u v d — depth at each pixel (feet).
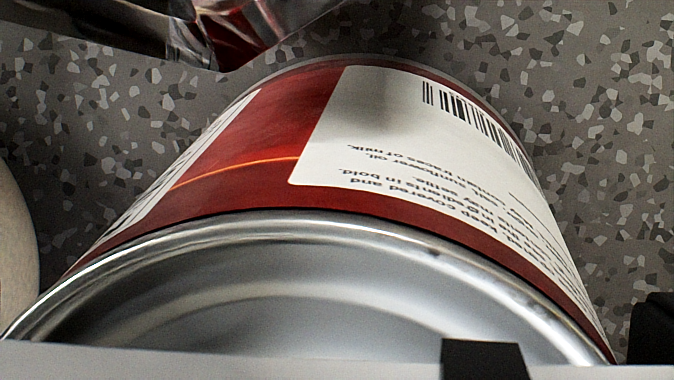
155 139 0.638
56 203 0.636
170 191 0.358
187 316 0.301
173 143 0.640
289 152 0.376
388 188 0.341
